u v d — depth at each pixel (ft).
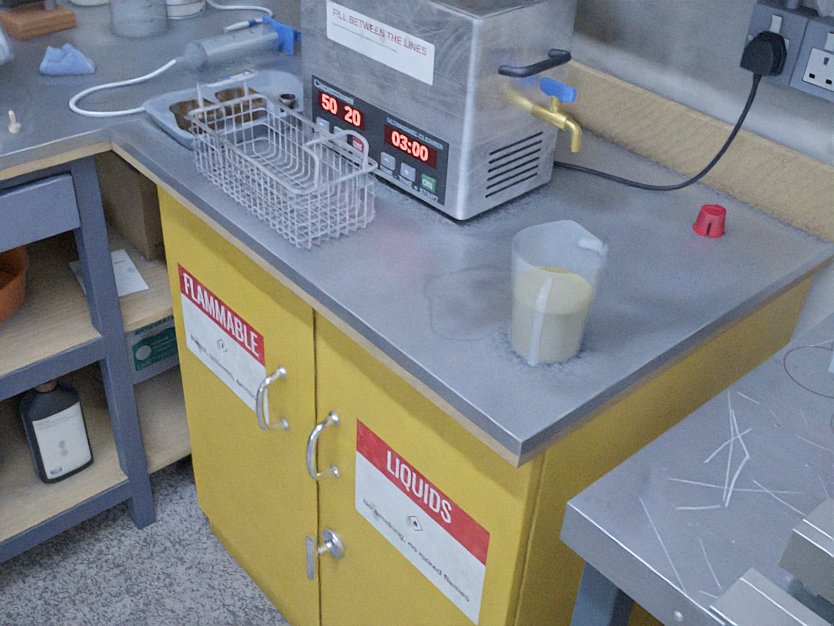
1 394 4.936
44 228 4.604
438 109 3.703
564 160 4.464
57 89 4.865
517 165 3.950
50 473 5.757
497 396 3.058
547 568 3.577
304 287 3.601
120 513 6.279
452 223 3.941
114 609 5.671
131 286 5.589
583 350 3.277
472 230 3.902
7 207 4.423
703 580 2.412
